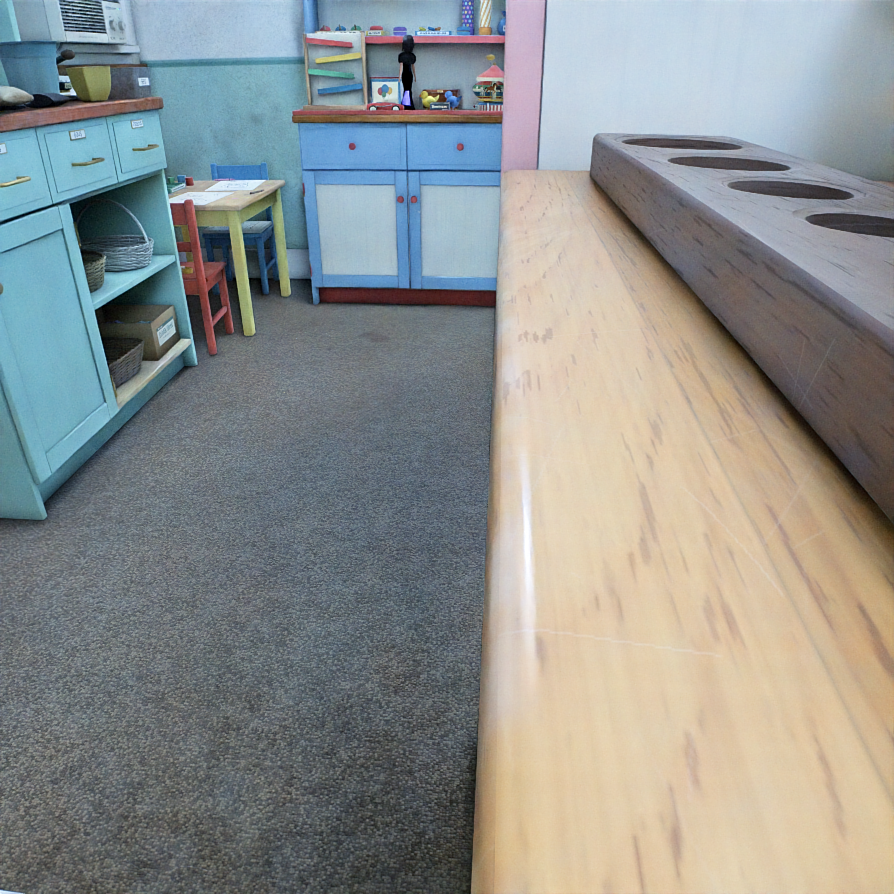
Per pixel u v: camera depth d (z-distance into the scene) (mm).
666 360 138
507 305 171
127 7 2958
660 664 68
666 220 201
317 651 1306
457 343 2727
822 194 208
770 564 82
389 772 1080
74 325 1748
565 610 75
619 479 98
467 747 1121
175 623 1368
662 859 51
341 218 2949
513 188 326
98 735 1133
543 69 384
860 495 95
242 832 990
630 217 252
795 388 115
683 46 372
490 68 2750
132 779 1062
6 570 1505
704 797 55
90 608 1402
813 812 54
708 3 361
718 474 100
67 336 1720
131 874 931
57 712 1172
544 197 304
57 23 2344
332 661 1284
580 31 373
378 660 1287
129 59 2980
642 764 58
